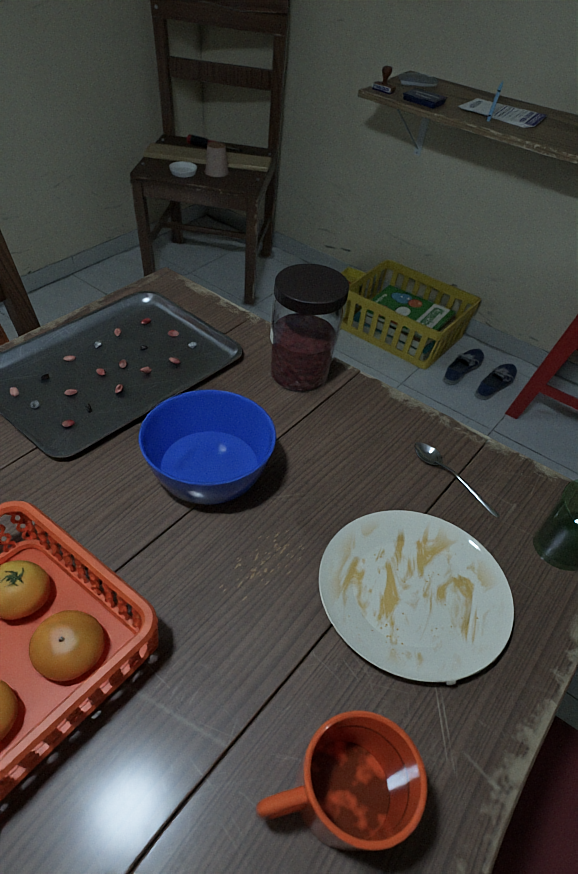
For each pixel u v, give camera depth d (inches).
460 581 22.75
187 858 16.55
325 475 26.37
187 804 17.37
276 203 90.56
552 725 30.07
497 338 79.78
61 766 17.83
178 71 74.60
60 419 27.48
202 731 18.73
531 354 78.01
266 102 80.71
